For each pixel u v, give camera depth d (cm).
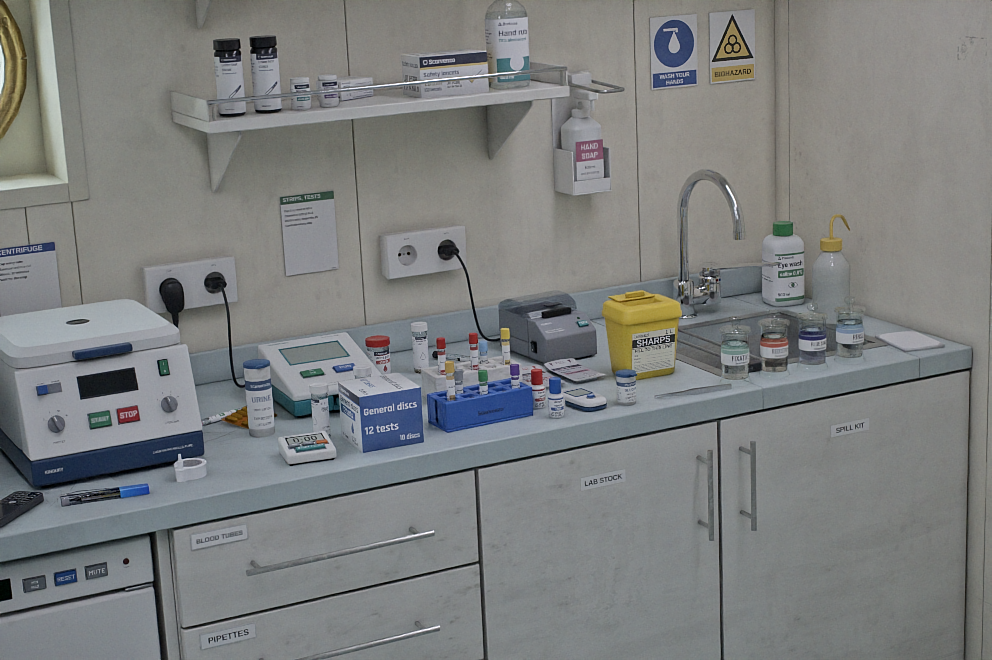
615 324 307.8
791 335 350.1
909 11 322.5
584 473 288.0
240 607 265.0
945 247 323.3
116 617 258.7
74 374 266.3
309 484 265.7
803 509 310.4
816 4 347.2
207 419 294.7
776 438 304.5
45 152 314.7
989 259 313.1
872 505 317.4
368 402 273.7
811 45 350.6
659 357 309.0
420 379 315.7
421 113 329.4
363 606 274.5
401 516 274.3
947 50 314.8
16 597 251.6
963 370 321.7
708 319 349.6
